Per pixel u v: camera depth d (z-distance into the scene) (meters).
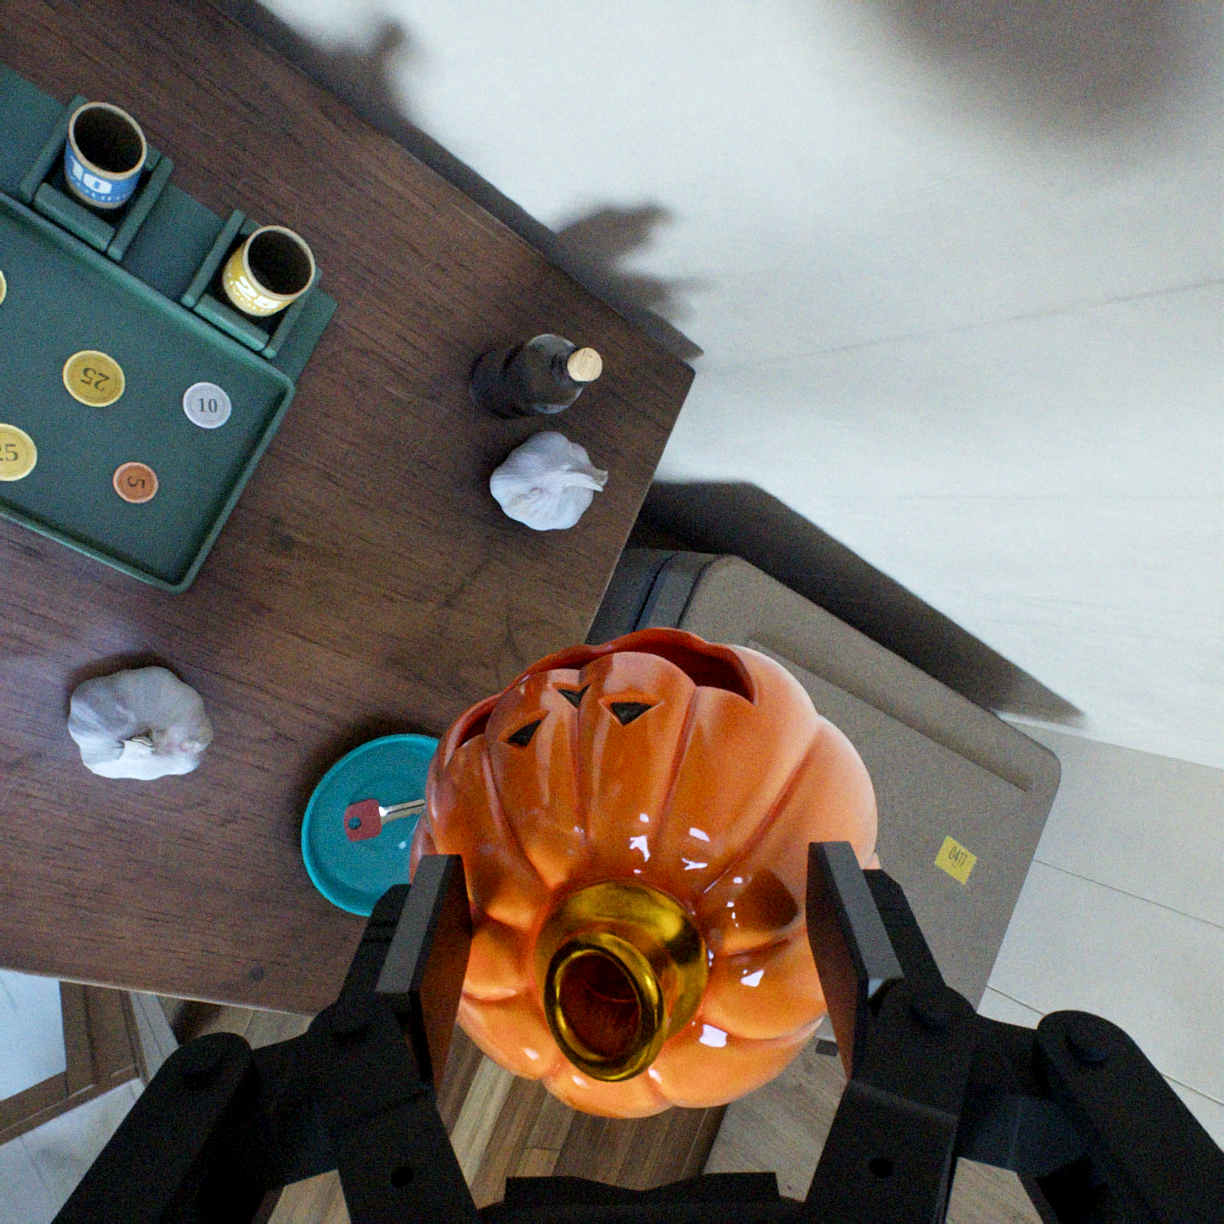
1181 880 1.145
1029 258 0.392
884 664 0.918
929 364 0.506
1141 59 0.285
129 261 0.410
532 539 0.548
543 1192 0.104
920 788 0.974
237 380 0.443
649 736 0.179
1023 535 0.685
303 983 0.512
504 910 0.170
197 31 0.416
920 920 1.009
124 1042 0.607
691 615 0.776
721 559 0.788
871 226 0.412
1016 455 0.568
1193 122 0.299
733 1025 0.168
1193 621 0.717
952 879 1.030
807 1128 1.742
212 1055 0.120
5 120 0.379
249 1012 1.334
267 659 0.475
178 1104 0.115
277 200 0.444
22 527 0.408
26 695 0.419
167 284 0.419
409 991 0.133
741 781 0.176
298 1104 0.121
